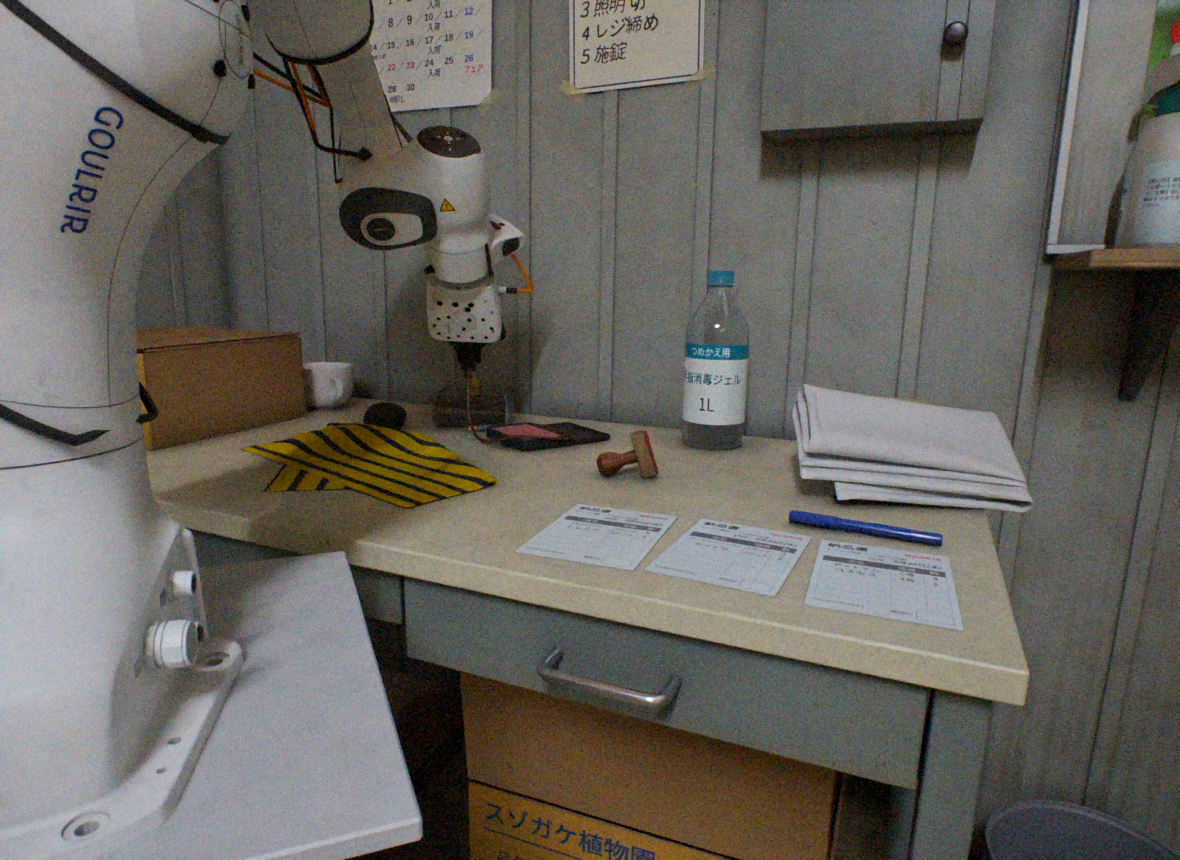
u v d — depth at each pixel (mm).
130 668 335
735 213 1083
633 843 798
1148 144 779
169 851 296
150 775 327
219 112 338
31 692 296
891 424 807
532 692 791
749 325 1105
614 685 549
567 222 1195
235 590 542
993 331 972
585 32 1119
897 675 483
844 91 910
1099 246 885
